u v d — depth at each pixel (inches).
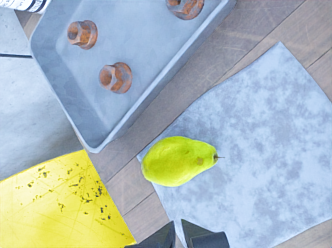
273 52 15.10
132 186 20.29
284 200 15.29
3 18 28.85
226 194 16.90
